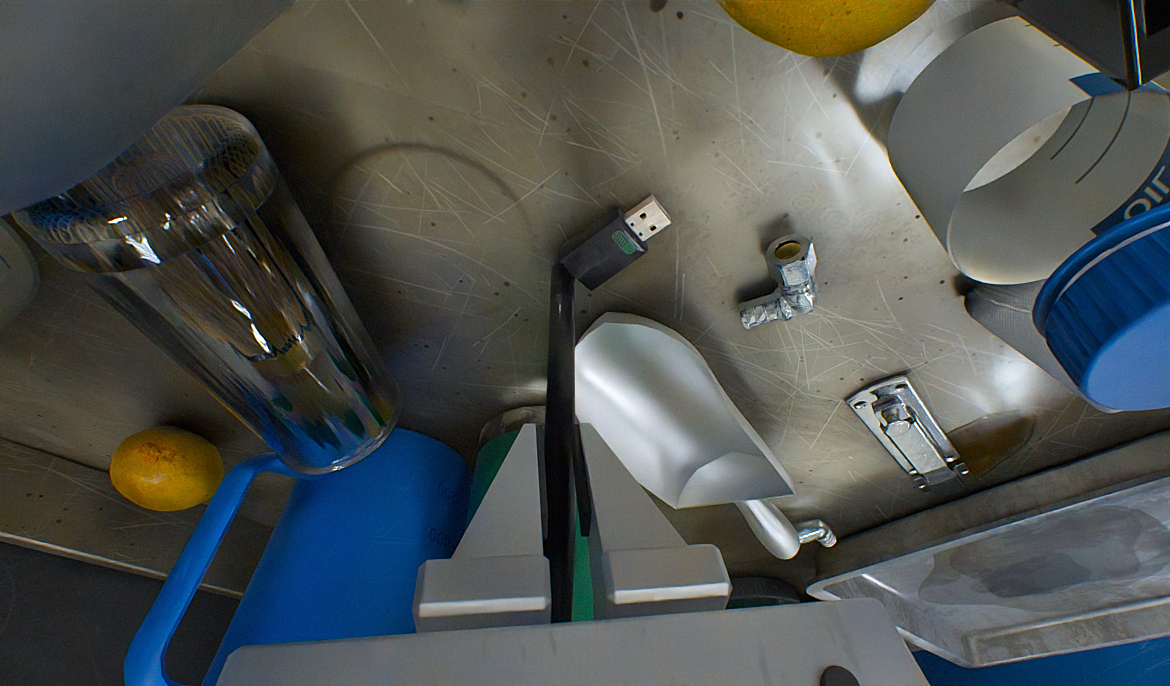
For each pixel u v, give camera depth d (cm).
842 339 25.6
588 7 15.5
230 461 33.6
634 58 16.5
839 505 37.8
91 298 23.7
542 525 13.2
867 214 20.6
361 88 17.2
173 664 35.2
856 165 19.1
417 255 22.0
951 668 73.0
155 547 34.6
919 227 21.0
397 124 18.0
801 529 38.6
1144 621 50.7
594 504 12.7
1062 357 11.4
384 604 24.7
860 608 10.0
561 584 13.5
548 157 18.9
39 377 27.7
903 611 50.1
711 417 29.1
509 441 28.1
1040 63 12.8
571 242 21.1
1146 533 40.3
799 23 12.1
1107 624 52.3
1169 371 10.6
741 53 16.4
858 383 28.0
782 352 26.2
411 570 26.4
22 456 32.0
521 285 23.2
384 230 21.1
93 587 34.1
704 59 16.6
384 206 20.3
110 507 33.9
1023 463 33.8
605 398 27.5
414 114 17.8
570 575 13.8
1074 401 29.1
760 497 29.5
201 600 37.8
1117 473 31.0
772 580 46.3
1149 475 29.3
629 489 13.2
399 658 8.6
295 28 15.9
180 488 28.4
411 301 23.8
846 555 40.1
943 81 14.5
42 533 31.2
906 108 15.6
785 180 19.5
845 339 25.6
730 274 22.7
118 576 35.1
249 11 6.4
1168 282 9.4
